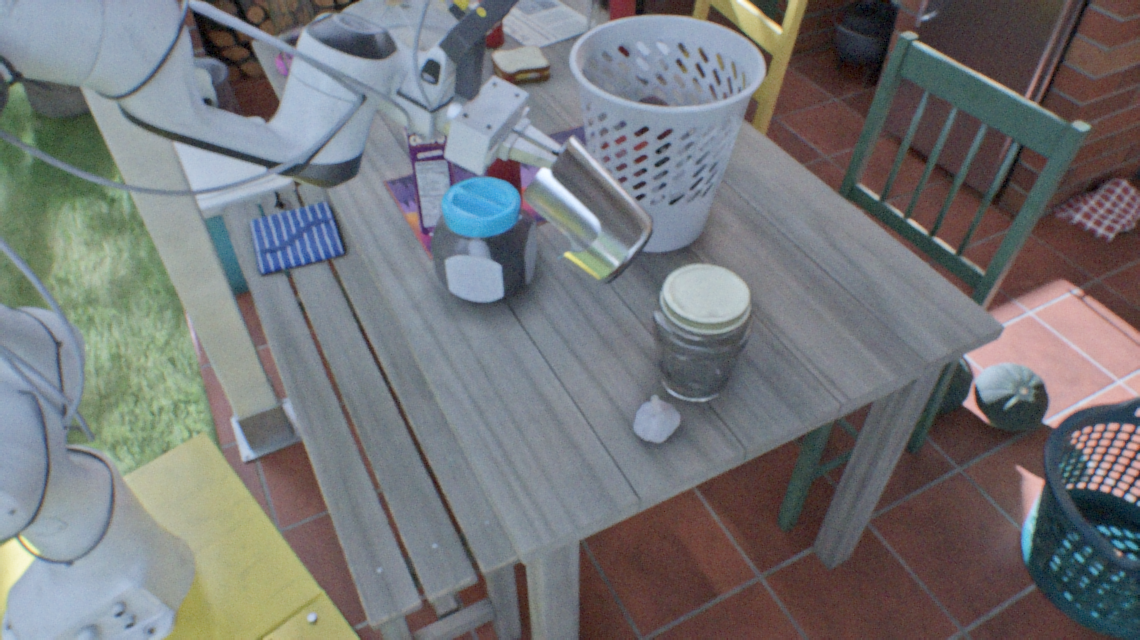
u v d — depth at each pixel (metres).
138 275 2.433
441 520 1.344
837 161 2.868
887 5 3.177
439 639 1.501
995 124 1.478
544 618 1.207
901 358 1.184
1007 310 2.334
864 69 3.192
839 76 3.302
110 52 0.640
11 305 2.340
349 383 1.554
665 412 1.054
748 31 2.028
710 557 1.781
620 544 1.803
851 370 1.167
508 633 1.608
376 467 1.418
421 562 1.290
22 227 2.584
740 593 1.721
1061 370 2.171
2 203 2.688
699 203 1.290
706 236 1.382
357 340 1.635
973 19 2.468
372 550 1.305
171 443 1.994
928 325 1.232
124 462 1.953
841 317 1.244
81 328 2.274
